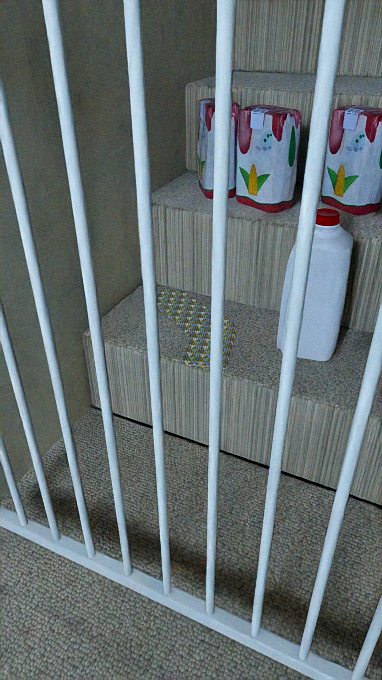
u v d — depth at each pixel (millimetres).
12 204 739
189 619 709
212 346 410
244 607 723
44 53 726
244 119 929
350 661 665
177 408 958
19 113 710
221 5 279
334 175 965
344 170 939
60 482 911
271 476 459
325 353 877
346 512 855
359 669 557
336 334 860
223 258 365
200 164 1048
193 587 748
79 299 948
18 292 794
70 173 382
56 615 715
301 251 333
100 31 823
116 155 945
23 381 858
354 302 942
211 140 977
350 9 1104
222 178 332
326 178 984
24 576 764
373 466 821
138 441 994
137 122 337
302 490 893
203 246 1023
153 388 467
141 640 687
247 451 934
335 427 814
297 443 869
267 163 927
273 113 886
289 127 889
